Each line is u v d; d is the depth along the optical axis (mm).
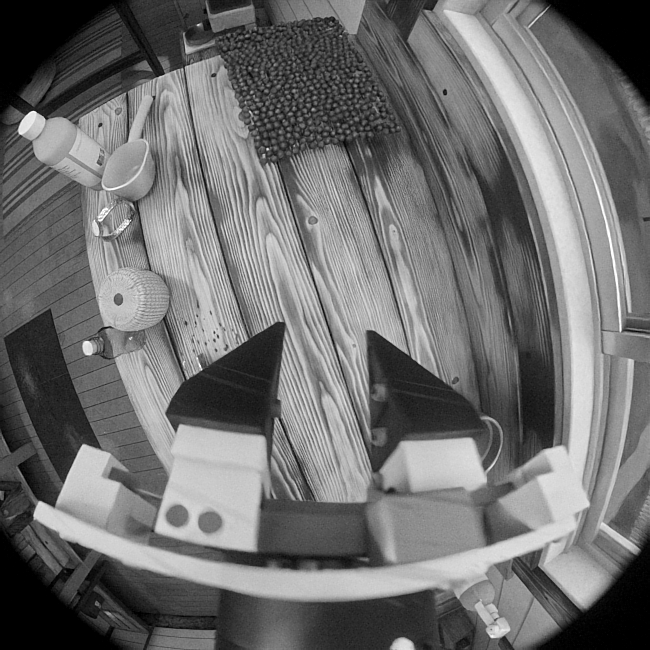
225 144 305
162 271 311
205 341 326
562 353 227
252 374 77
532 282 232
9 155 838
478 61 179
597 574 186
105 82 913
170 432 329
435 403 74
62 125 162
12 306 966
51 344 1029
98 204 287
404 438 65
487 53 176
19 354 991
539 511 51
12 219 909
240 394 68
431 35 193
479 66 182
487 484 405
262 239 324
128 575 1190
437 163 304
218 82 292
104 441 1116
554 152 193
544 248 213
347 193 331
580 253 207
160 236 306
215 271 320
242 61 232
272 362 84
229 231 318
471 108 211
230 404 63
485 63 177
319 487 362
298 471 356
